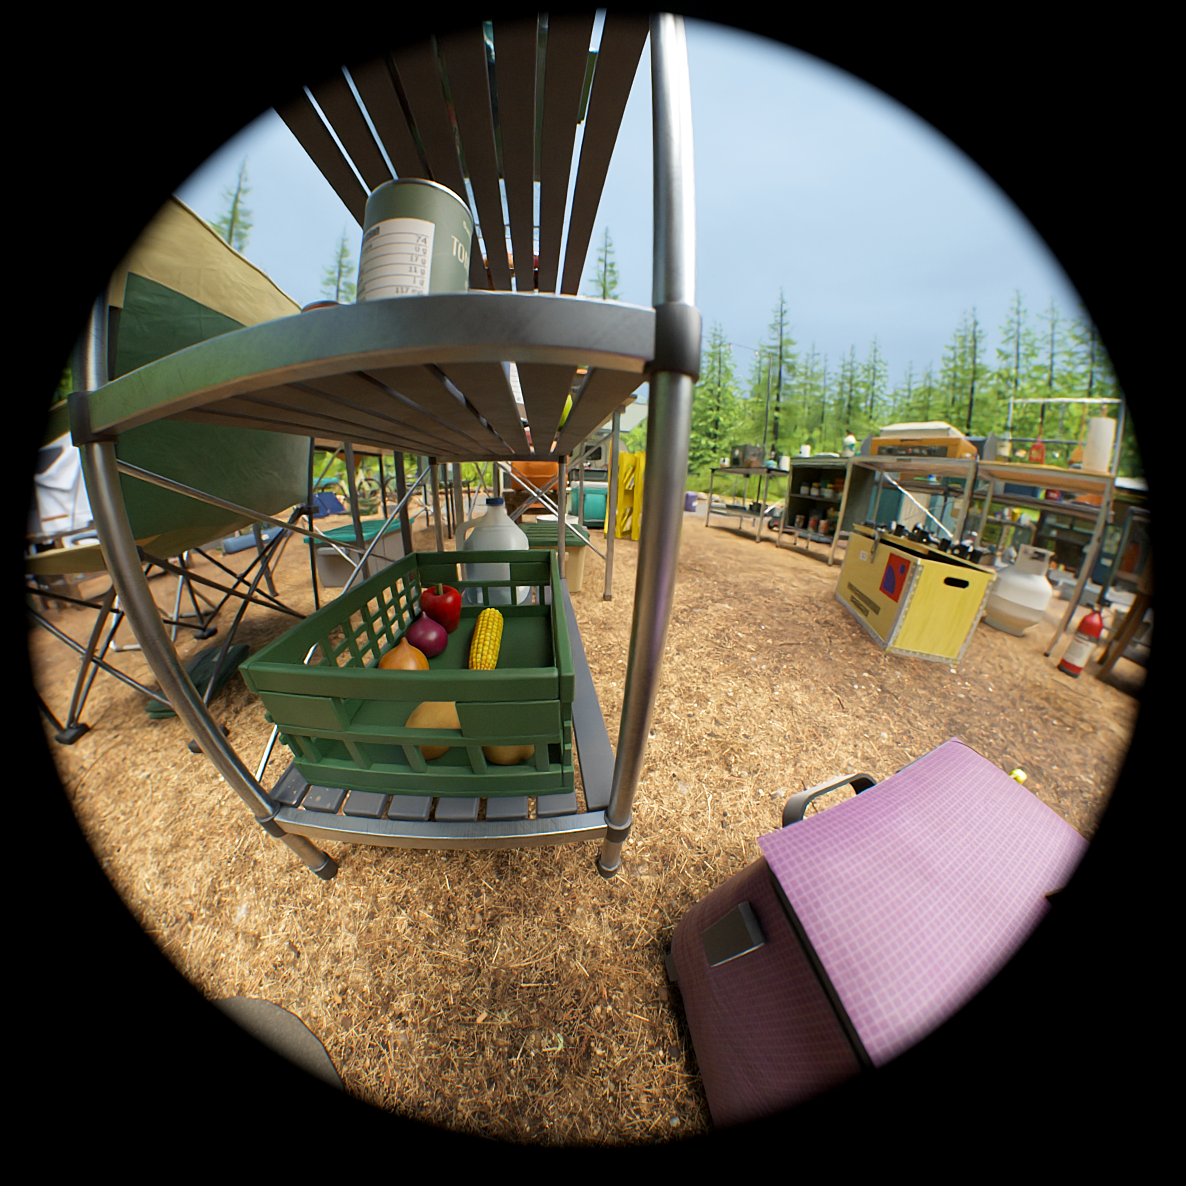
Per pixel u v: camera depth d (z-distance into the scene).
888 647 0.727
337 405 0.186
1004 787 0.085
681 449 0.123
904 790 0.115
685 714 0.550
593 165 0.208
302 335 0.078
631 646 0.164
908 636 0.688
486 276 0.438
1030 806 0.066
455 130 0.181
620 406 0.881
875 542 0.894
